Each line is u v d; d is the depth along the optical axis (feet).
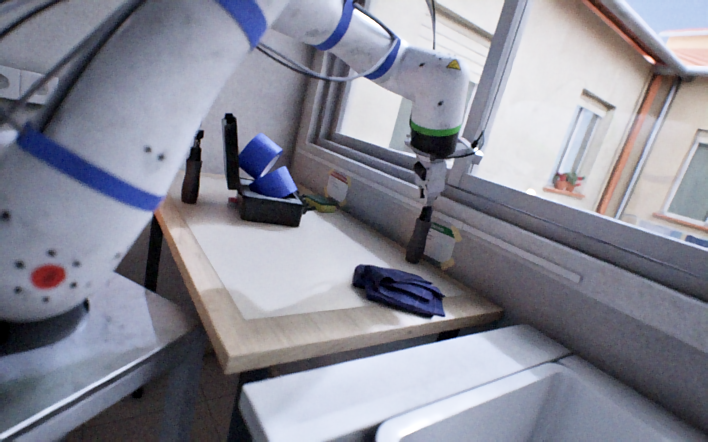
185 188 3.109
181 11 1.075
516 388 1.767
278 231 3.055
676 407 1.894
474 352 1.983
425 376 1.679
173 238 2.436
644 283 2.024
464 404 1.561
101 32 0.977
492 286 2.750
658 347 1.963
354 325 1.949
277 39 4.750
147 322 1.887
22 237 0.966
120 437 4.130
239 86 4.694
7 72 3.422
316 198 4.057
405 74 2.436
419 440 1.404
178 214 2.878
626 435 1.797
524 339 2.274
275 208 3.140
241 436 1.868
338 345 1.826
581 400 1.960
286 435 1.202
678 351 1.898
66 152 0.979
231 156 2.890
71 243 1.022
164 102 1.086
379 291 2.269
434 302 2.404
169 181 1.219
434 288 2.521
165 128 1.106
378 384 1.549
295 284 2.224
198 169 3.106
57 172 0.978
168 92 1.088
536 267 2.498
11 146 1.011
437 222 3.195
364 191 4.022
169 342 1.786
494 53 3.019
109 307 1.927
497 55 2.996
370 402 1.437
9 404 1.293
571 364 2.117
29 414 1.276
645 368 2.003
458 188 3.296
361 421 1.335
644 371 2.006
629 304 2.074
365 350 3.878
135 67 1.047
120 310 1.926
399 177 3.787
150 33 1.064
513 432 1.907
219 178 4.324
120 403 4.539
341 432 1.269
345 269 2.632
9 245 0.959
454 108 2.381
